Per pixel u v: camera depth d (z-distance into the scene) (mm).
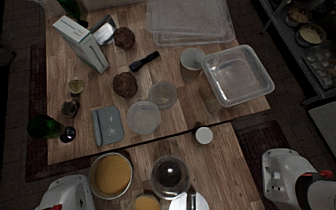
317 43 1454
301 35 1548
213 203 564
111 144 612
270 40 1902
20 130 1545
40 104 1620
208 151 623
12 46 1872
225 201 566
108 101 670
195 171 599
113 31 790
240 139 1504
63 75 711
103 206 560
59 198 492
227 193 574
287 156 559
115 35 742
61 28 541
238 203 564
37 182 1394
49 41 773
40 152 1465
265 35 1927
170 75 711
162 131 629
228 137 641
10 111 1609
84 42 543
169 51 753
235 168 602
